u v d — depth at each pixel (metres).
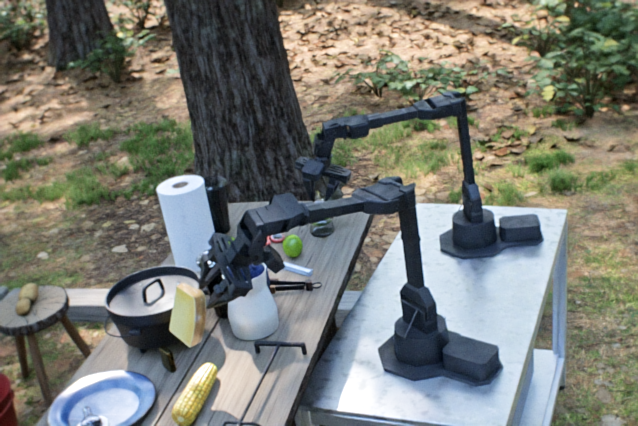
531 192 4.246
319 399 1.877
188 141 5.545
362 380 1.919
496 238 2.398
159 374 1.852
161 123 5.922
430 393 1.846
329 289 2.086
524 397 2.550
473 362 1.835
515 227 2.366
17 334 2.980
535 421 2.500
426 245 2.453
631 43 5.075
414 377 1.890
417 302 1.883
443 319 1.949
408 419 1.780
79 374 1.890
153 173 5.024
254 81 3.829
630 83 5.524
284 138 3.974
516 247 2.375
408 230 1.805
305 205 1.623
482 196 4.273
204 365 1.792
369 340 2.058
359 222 2.397
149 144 5.571
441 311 2.132
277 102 3.918
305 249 2.292
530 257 2.315
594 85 5.241
